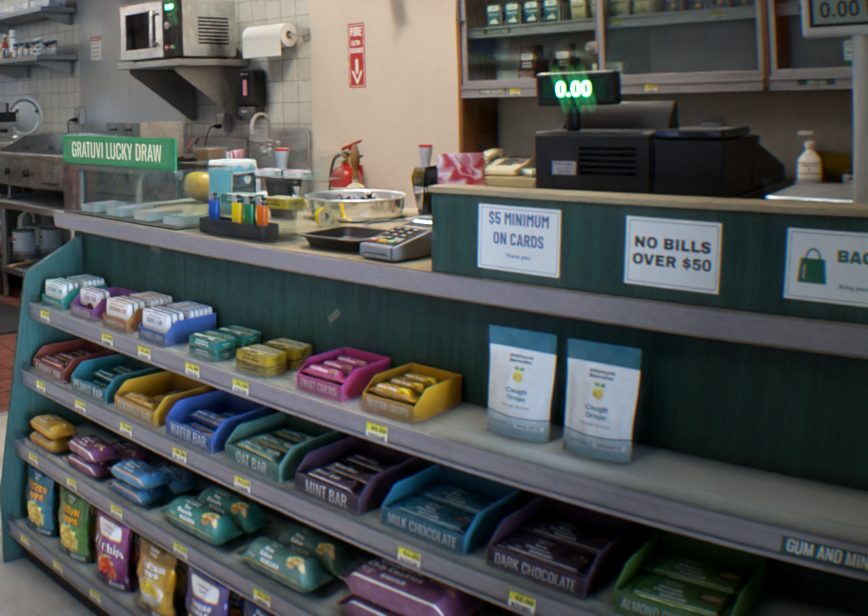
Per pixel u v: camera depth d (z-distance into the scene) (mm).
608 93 1315
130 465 1835
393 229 1518
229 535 1576
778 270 891
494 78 3414
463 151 3283
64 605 1950
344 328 1561
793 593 865
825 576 833
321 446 1517
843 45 2273
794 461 890
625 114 1376
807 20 1047
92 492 1881
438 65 3680
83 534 1948
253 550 1474
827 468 852
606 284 1091
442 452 1187
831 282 834
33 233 5932
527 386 1152
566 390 1184
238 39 4762
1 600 1972
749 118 2554
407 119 3828
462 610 1155
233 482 1530
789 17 2424
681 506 877
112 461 1963
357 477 1371
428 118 3731
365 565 1289
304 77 4358
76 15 6151
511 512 1208
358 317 1533
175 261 1982
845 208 819
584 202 1123
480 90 3204
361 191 2142
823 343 834
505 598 1048
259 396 1517
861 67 985
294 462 1479
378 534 1239
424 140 3752
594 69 2878
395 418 1290
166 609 1670
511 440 1155
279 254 1628
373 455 1481
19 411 2201
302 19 4358
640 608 903
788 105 2437
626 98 2947
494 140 3409
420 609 1164
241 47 4744
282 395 1468
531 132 3293
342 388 1386
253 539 1607
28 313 2221
